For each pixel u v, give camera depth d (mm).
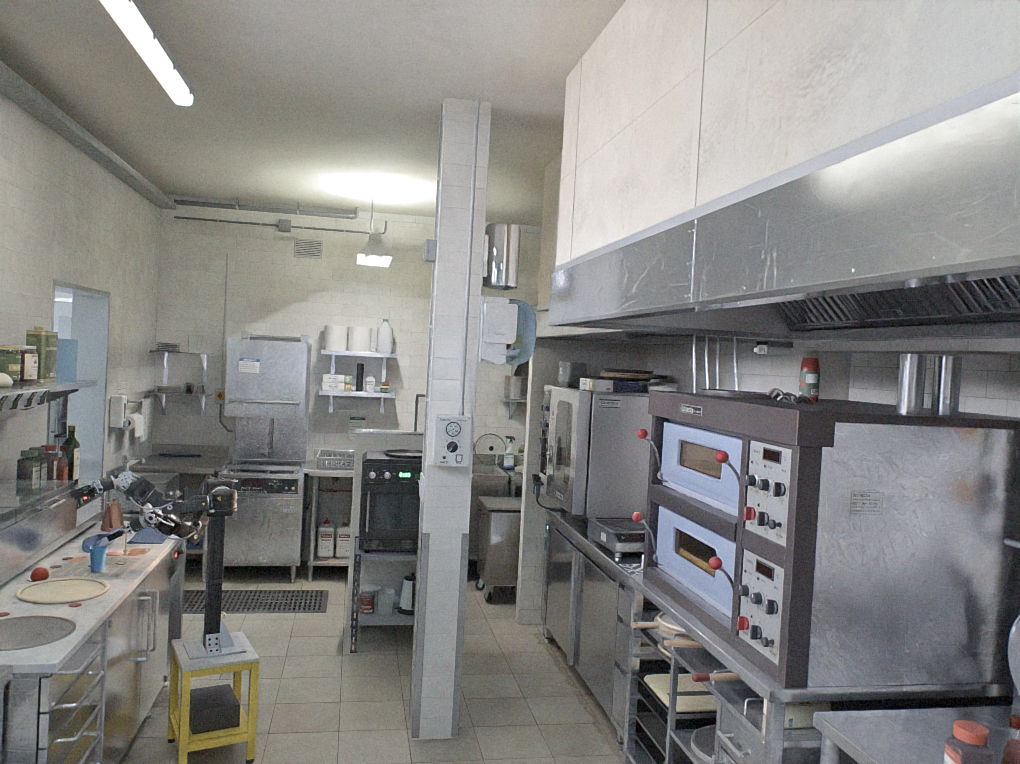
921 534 2447
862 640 2422
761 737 2413
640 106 2478
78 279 4793
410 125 4274
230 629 5210
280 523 6237
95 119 4490
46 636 2600
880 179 1277
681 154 2138
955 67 1153
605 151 2817
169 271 6719
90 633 2702
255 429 6791
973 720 2317
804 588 2381
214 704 3559
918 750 2111
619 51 2714
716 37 1957
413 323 7106
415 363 7121
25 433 4126
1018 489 2505
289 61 3413
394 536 4967
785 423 2421
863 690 2412
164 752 3611
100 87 3908
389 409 7093
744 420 2675
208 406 6812
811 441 2364
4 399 3023
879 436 2409
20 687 2386
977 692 2486
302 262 6914
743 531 2671
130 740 3327
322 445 6997
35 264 4148
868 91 1351
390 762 3629
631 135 2549
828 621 2399
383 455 5135
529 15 2829
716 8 1965
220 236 6784
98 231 5115
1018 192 1006
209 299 6785
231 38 3191
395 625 5456
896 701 2711
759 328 3625
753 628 2543
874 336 3044
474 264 3830
